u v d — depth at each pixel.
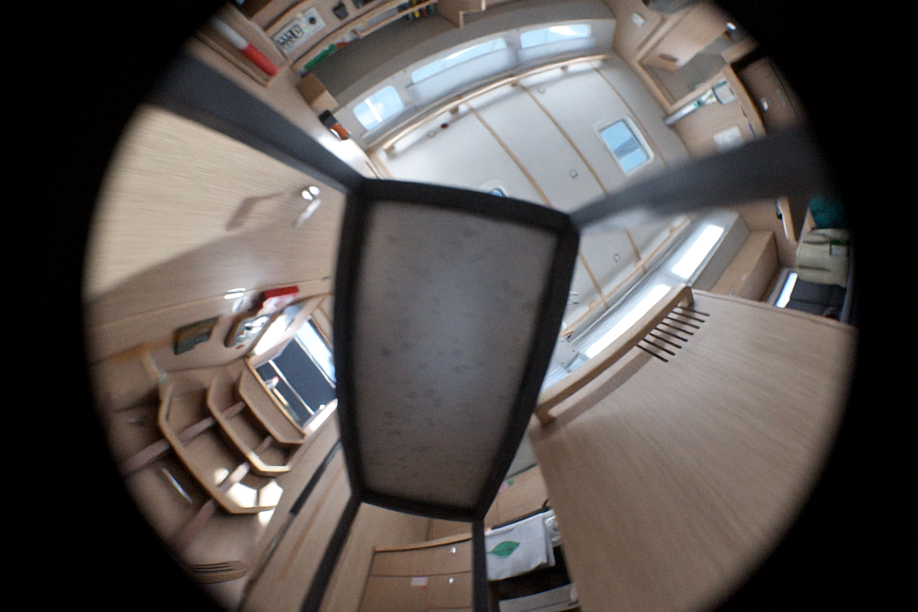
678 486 0.162
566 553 0.180
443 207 0.386
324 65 0.816
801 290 0.388
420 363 0.447
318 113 0.620
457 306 0.424
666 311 0.404
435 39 0.822
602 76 1.157
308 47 0.543
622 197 0.199
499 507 1.171
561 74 1.186
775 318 0.174
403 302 0.421
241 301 0.646
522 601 0.360
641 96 1.182
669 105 1.083
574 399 0.467
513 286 0.417
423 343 0.438
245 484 0.466
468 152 1.368
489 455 0.504
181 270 0.279
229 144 0.202
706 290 1.181
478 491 0.540
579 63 1.141
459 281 0.414
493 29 0.819
